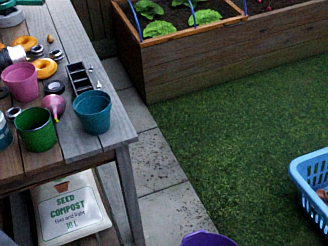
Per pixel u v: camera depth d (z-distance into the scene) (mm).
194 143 2262
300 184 1709
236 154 2179
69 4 1801
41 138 1082
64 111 1246
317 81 2614
